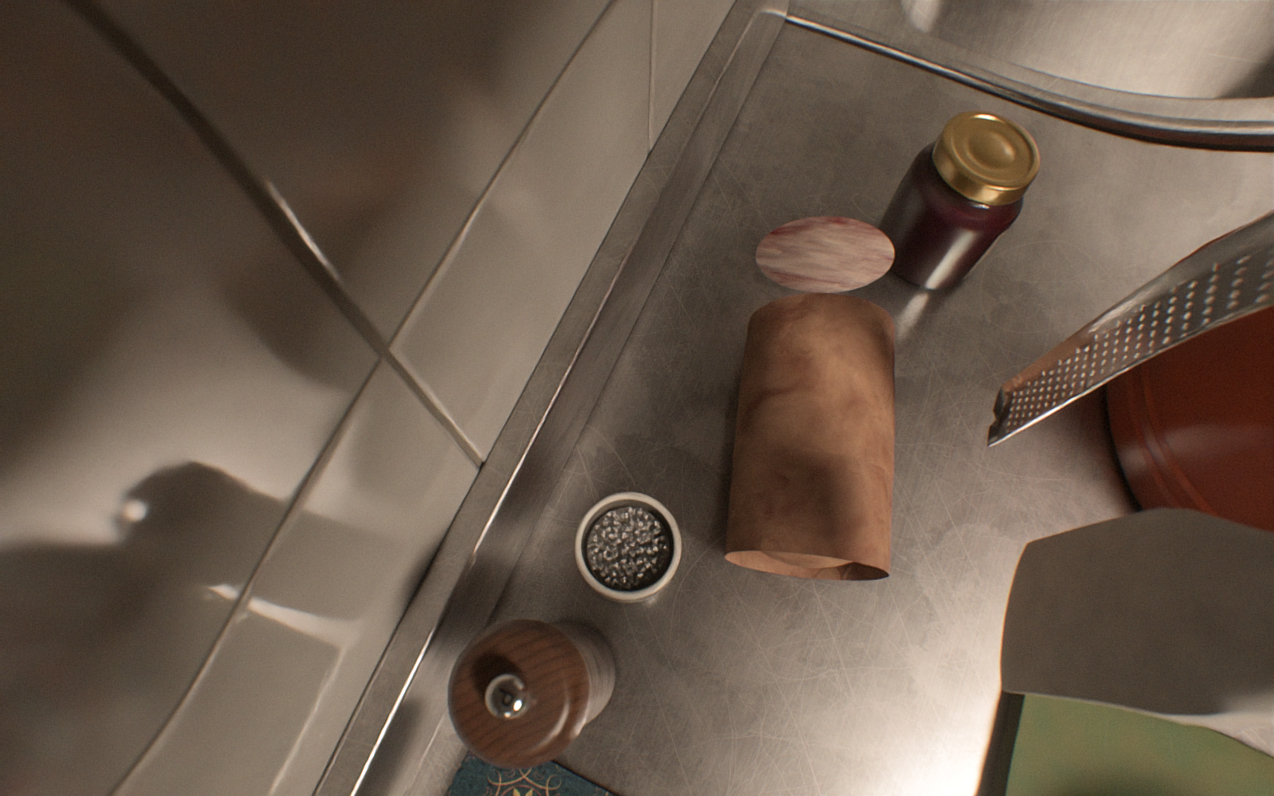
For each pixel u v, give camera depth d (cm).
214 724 17.7
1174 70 84.1
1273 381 30.7
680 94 38.7
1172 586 15.3
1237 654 13.9
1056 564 20.5
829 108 50.0
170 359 11.8
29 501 10.5
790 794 34.3
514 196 23.2
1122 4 88.1
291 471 17.0
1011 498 39.7
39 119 8.8
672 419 41.4
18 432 9.9
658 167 37.0
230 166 11.5
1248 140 48.5
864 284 42.5
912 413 41.6
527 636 21.4
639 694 36.0
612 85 27.8
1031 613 21.0
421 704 30.7
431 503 27.2
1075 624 18.4
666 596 37.8
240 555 16.2
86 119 9.1
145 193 10.1
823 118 49.6
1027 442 40.9
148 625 13.8
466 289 22.5
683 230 46.2
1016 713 34.5
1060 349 26.5
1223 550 14.6
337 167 14.2
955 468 40.4
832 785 34.4
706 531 39.1
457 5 15.6
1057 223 46.6
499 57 18.5
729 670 36.5
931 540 38.9
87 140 9.2
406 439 22.7
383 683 27.9
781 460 32.5
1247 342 31.8
